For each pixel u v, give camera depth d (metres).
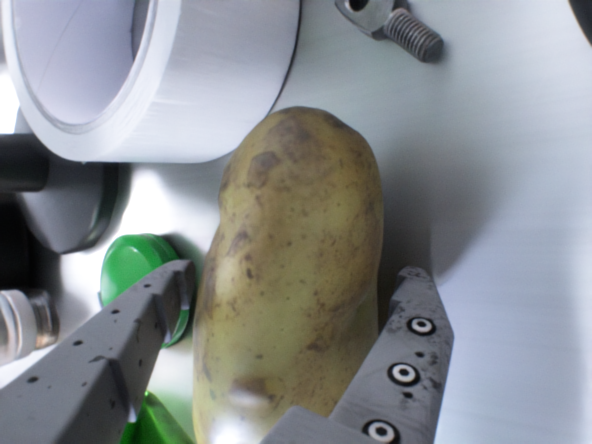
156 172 0.205
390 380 0.081
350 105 0.146
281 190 0.090
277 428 0.059
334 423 0.061
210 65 0.135
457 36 0.125
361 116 0.144
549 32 0.113
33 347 0.256
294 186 0.089
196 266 0.195
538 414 0.121
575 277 0.114
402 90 0.136
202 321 0.108
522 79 0.117
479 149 0.124
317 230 0.091
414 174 0.136
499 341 0.125
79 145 0.153
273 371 0.098
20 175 0.219
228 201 0.098
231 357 0.099
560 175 0.114
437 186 0.132
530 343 0.121
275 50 0.150
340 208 0.092
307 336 0.098
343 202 0.092
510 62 0.118
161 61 0.126
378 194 0.102
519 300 0.122
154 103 0.132
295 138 0.093
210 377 0.105
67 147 0.158
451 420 0.135
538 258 0.118
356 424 0.073
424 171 0.134
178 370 0.207
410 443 0.070
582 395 0.115
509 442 0.126
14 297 0.254
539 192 0.117
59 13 0.183
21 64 0.172
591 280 0.112
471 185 0.126
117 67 0.201
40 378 0.084
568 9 0.110
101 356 0.088
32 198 0.243
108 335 0.093
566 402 0.117
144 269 0.194
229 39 0.135
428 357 0.086
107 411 0.087
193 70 0.132
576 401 0.116
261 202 0.091
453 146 0.128
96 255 0.239
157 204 0.206
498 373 0.126
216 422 0.106
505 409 0.126
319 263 0.093
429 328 0.092
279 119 0.096
